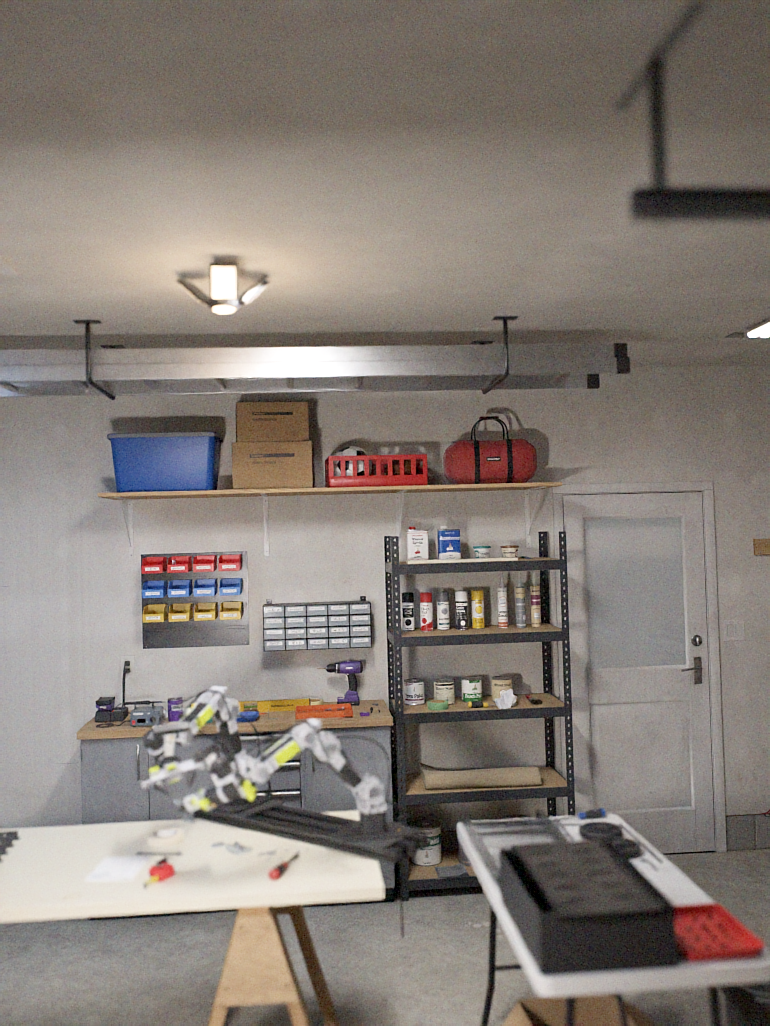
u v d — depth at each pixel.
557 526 5.089
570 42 1.673
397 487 4.614
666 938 2.269
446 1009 3.530
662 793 5.117
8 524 4.861
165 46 1.648
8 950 4.144
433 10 1.558
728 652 5.164
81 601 4.881
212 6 1.528
